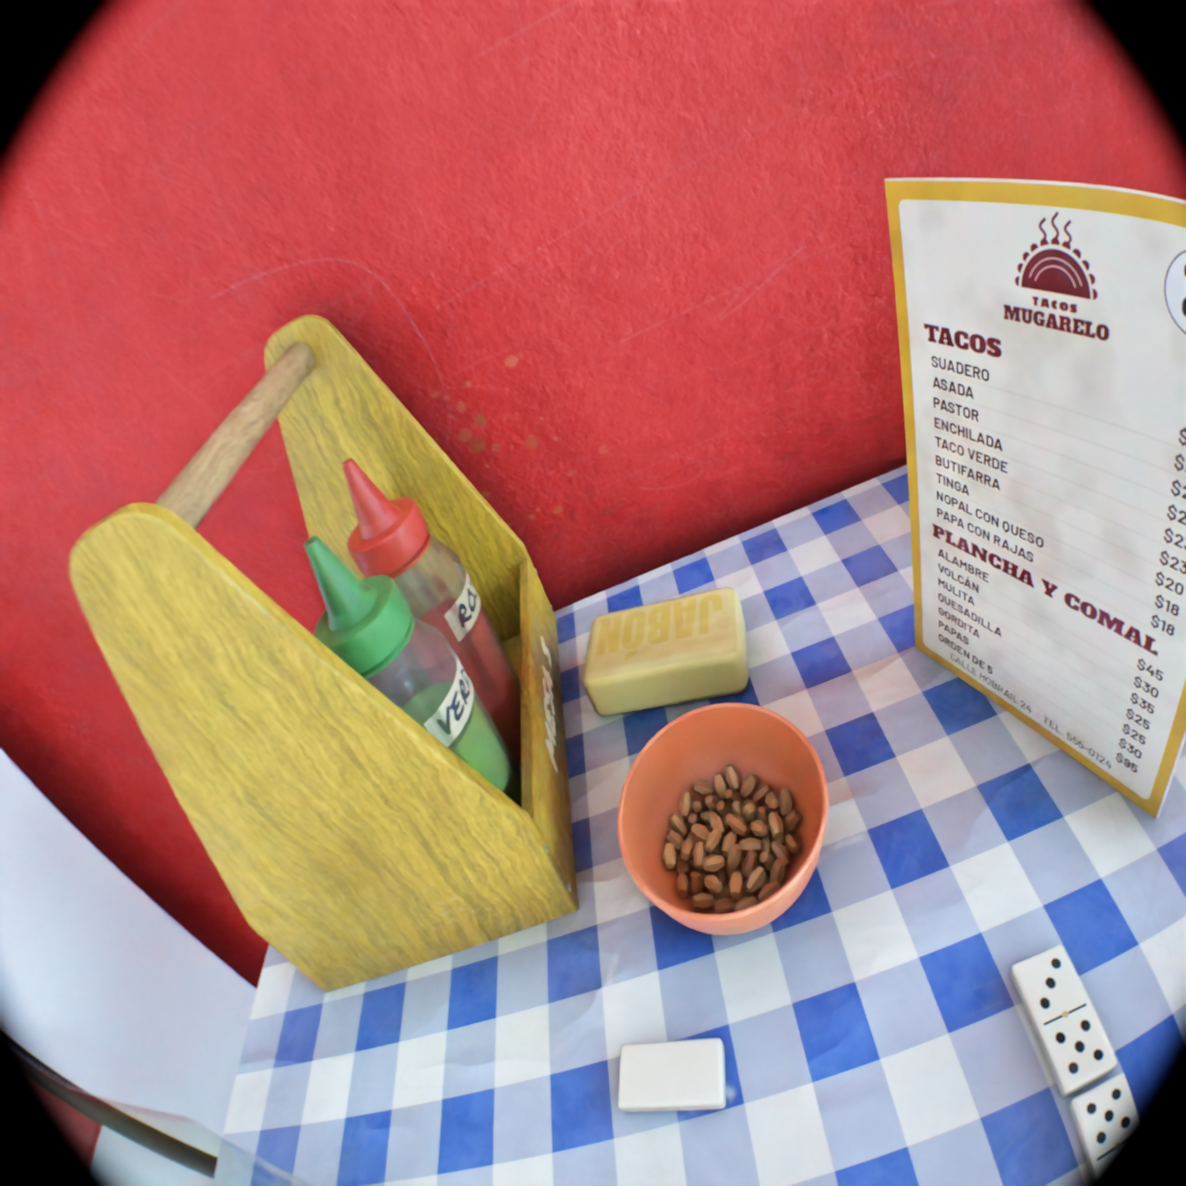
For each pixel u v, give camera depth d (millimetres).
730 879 299
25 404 421
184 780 258
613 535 524
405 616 285
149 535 201
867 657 378
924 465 295
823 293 437
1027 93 372
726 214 406
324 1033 336
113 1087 528
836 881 295
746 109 375
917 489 307
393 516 333
